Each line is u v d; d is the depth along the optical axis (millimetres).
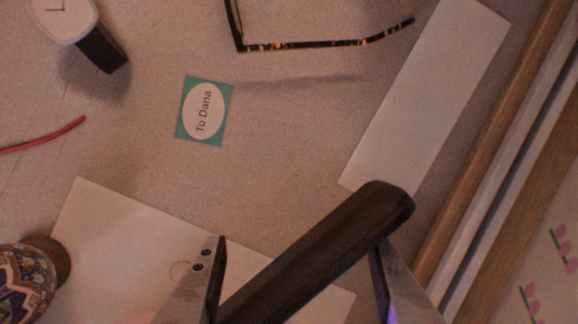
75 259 346
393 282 149
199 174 349
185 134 345
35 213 341
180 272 354
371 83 354
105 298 350
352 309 369
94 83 337
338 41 313
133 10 335
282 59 347
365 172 359
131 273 351
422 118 359
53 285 301
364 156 357
